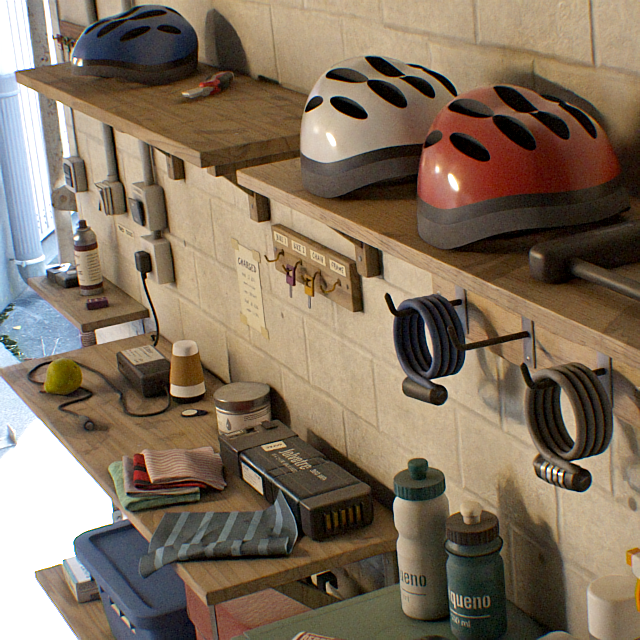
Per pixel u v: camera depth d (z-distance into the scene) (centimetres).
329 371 259.9
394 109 176.1
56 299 357.5
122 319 342.4
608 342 131.2
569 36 176.0
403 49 212.3
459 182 155.3
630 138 169.7
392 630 214.0
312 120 184.0
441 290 213.0
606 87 171.7
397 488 211.0
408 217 171.6
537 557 209.0
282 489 247.8
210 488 263.2
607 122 173.0
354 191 184.5
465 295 207.0
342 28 227.7
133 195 322.8
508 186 151.7
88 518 468.1
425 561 212.1
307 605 243.6
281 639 214.6
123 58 261.1
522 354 196.9
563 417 195.2
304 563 234.8
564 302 140.3
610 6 167.7
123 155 337.1
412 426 235.5
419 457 235.6
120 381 315.3
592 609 178.4
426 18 204.7
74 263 394.7
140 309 344.5
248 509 254.1
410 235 165.0
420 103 176.1
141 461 269.2
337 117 179.9
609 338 131.0
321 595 244.2
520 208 151.3
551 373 177.1
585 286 143.9
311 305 260.7
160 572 295.5
